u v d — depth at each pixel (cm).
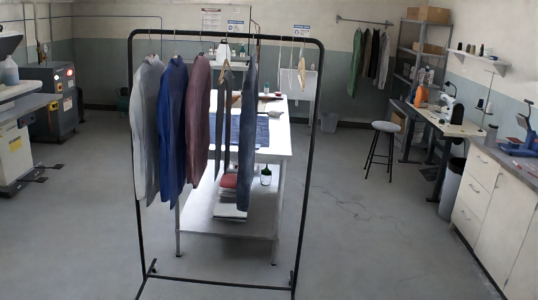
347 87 583.0
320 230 317.1
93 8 552.7
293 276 222.5
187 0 545.6
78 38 570.0
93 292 226.1
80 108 533.1
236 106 335.8
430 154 469.5
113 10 553.3
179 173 205.6
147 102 176.0
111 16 556.7
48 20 494.5
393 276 262.3
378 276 262.1
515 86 316.8
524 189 220.7
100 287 231.2
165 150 171.3
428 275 263.7
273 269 265.1
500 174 249.8
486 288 249.1
